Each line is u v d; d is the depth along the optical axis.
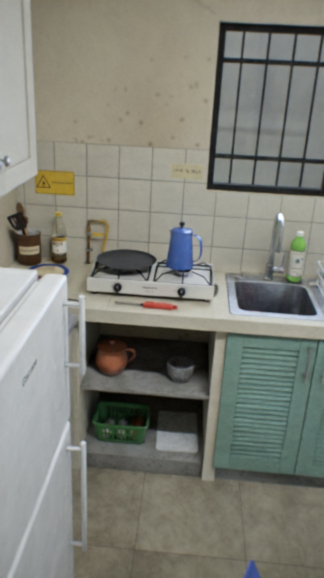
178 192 2.595
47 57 2.404
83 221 2.690
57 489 1.153
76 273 2.587
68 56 2.396
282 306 2.621
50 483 1.083
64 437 1.193
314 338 2.191
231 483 2.564
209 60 2.356
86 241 2.731
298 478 2.548
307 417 2.365
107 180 2.600
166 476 2.587
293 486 2.563
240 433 2.434
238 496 2.487
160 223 2.662
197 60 2.360
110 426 2.605
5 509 0.802
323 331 2.175
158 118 2.468
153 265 2.511
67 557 1.325
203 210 2.619
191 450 2.619
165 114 2.459
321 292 2.454
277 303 2.618
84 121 2.500
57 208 2.675
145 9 2.298
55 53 2.395
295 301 2.603
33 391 0.908
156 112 2.458
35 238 2.616
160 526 2.304
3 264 2.557
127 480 2.550
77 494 2.453
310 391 2.313
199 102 2.427
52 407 1.052
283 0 2.243
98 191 2.624
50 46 2.385
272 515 2.389
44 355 0.962
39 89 2.460
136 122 2.482
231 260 2.708
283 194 2.608
